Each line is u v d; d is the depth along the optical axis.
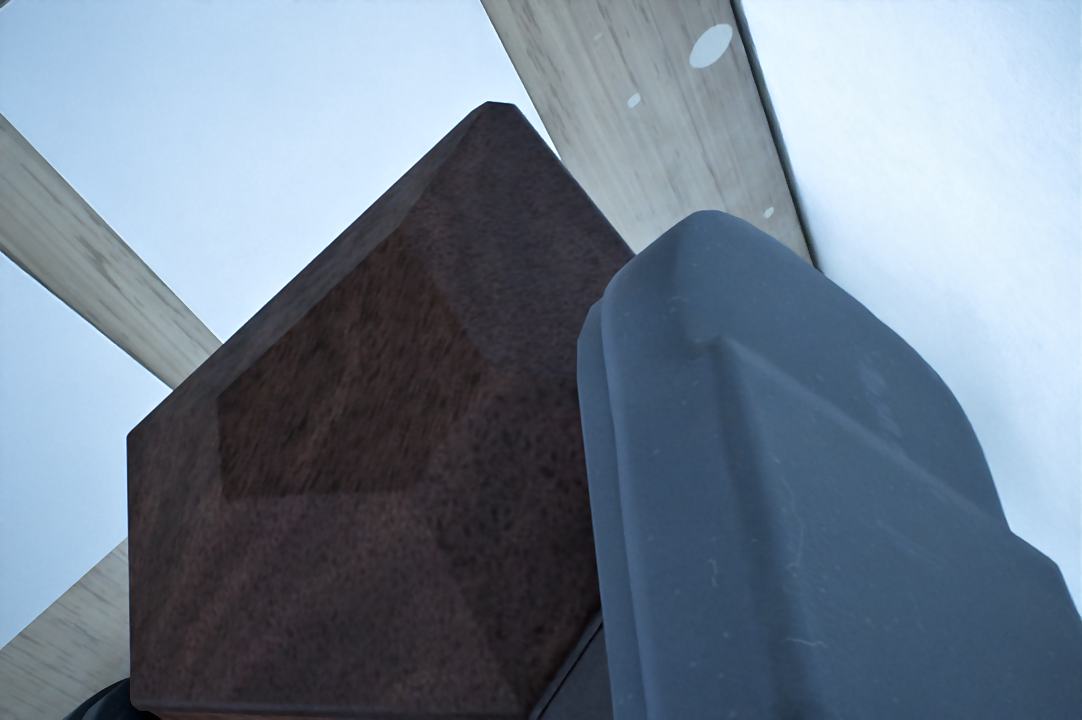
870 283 0.534
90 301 0.375
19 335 0.367
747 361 0.096
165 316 0.392
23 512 0.403
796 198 0.537
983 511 0.115
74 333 0.377
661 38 0.438
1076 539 0.541
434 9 0.382
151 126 0.353
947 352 0.517
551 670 0.117
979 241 0.427
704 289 0.103
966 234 0.431
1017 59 0.338
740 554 0.085
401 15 0.377
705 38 0.450
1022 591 0.106
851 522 0.093
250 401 0.138
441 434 0.125
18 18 0.318
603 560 0.095
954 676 0.091
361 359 0.135
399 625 0.122
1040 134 0.353
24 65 0.325
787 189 0.522
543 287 0.135
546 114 0.430
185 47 0.346
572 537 0.121
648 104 0.452
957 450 0.119
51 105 0.335
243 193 0.381
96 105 0.341
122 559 0.438
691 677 0.083
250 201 0.384
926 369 0.124
